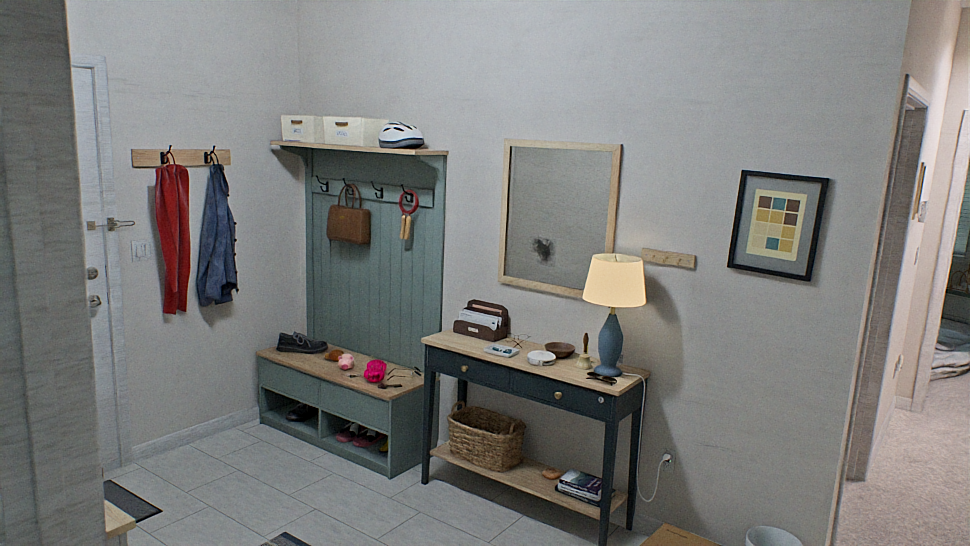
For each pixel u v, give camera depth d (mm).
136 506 3325
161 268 3722
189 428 4006
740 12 2725
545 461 3580
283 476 3686
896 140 2616
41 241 889
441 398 3939
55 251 914
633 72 3012
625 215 3129
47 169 892
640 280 2956
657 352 3133
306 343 4211
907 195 3590
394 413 3642
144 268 3645
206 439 4072
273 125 4157
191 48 3668
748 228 2810
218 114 3854
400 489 3606
